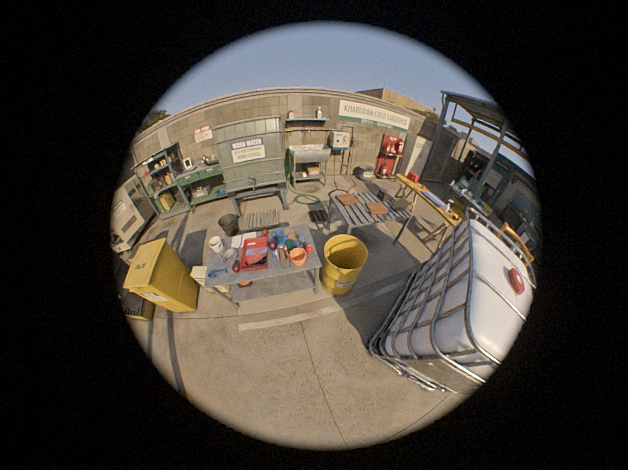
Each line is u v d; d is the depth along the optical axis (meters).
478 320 0.312
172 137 1.481
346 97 2.224
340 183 3.373
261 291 1.311
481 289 0.403
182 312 1.072
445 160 4.261
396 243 2.130
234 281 0.912
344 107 2.398
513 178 2.537
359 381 0.888
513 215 3.028
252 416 0.516
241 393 0.673
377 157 3.605
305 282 1.432
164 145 1.472
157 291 0.635
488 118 1.764
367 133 3.003
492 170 2.627
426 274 1.167
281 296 1.466
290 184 3.198
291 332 1.208
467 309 0.320
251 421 0.470
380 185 3.528
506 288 0.375
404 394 0.730
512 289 0.361
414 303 0.969
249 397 0.664
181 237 1.862
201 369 0.712
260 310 1.324
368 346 1.123
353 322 1.320
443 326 0.436
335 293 1.504
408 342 0.594
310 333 1.220
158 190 1.706
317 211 2.536
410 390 0.750
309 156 2.560
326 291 1.553
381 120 2.779
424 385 0.697
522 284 0.323
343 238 1.378
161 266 0.751
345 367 0.993
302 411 0.649
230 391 0.654
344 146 2.873
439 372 0.417
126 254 1.265
